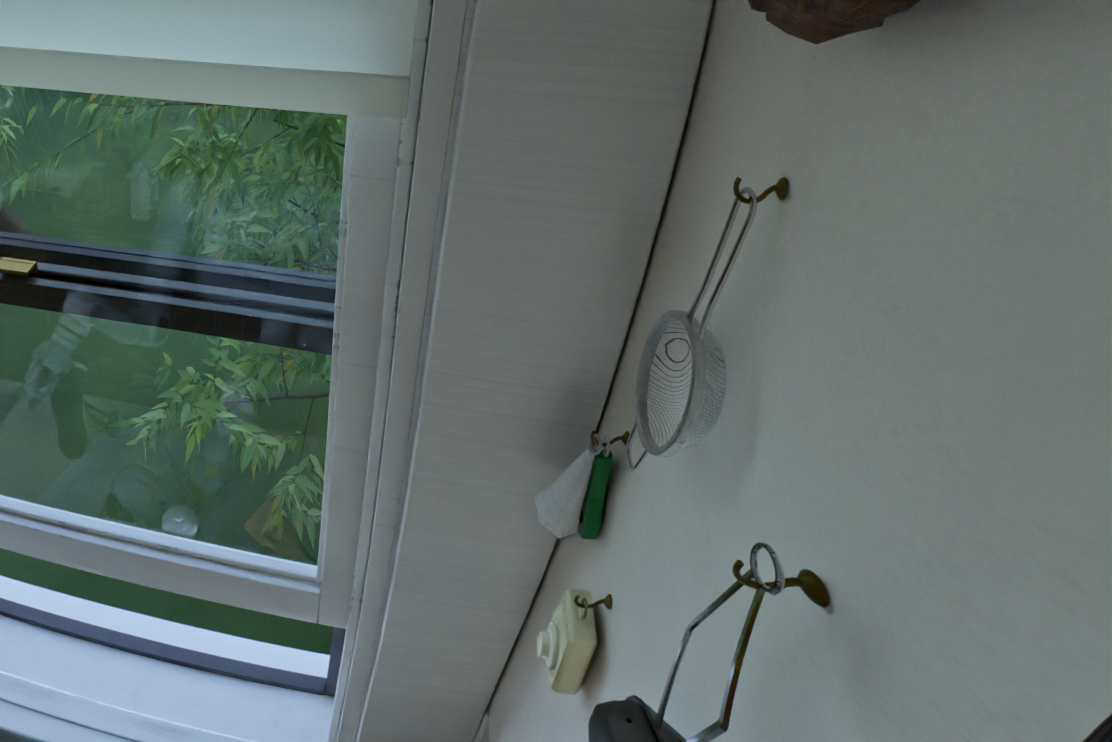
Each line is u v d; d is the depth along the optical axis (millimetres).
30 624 1185
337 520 736
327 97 511
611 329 498
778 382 284
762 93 332
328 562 768
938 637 217
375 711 775
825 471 245
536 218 477
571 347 512
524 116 450
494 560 621
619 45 419
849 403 237
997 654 207
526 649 630
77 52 546
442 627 678
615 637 418
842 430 239
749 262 330
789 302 285
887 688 233
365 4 480
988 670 210
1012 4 204
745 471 300
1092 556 189
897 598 224
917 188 218
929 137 216
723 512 313
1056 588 195
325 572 777
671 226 444
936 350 208
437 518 614
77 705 1042
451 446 576
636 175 449
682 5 401
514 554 613
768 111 324
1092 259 184
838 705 249
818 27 231
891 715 234
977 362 200
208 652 1152
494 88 448
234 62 520
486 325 521
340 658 1017
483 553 620
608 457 478
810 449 254
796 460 262
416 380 580
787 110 305
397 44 487
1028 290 191
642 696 371
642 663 374
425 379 555
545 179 464
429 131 489
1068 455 188
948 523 209
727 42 380
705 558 322
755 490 288
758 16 341
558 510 497
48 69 556
